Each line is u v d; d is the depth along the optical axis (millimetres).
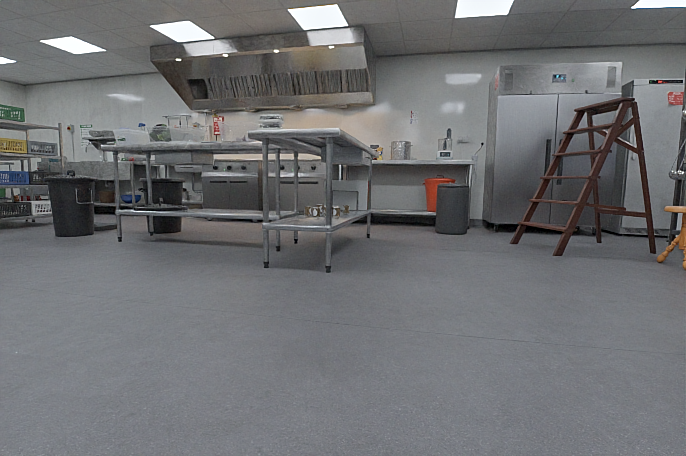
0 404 911
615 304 1807
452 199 4296
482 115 5254
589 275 2411
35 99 7076
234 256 2895
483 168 5334
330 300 1837
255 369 1141
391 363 1193
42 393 970
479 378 1101
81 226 3802
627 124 3214
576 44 4810
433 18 4198
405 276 2340
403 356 1243
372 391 1028
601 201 4260
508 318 1610
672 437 822
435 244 3625
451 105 5335
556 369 1155
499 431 858
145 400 960
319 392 1020
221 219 5780
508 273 2450
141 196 6739
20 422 846
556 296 1939
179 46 5028
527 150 4385
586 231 4882
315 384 1061
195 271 2386
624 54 4751
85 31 4584
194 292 1930
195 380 1067
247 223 5261
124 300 1774
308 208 3197
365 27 4488
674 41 4532
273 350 1275
